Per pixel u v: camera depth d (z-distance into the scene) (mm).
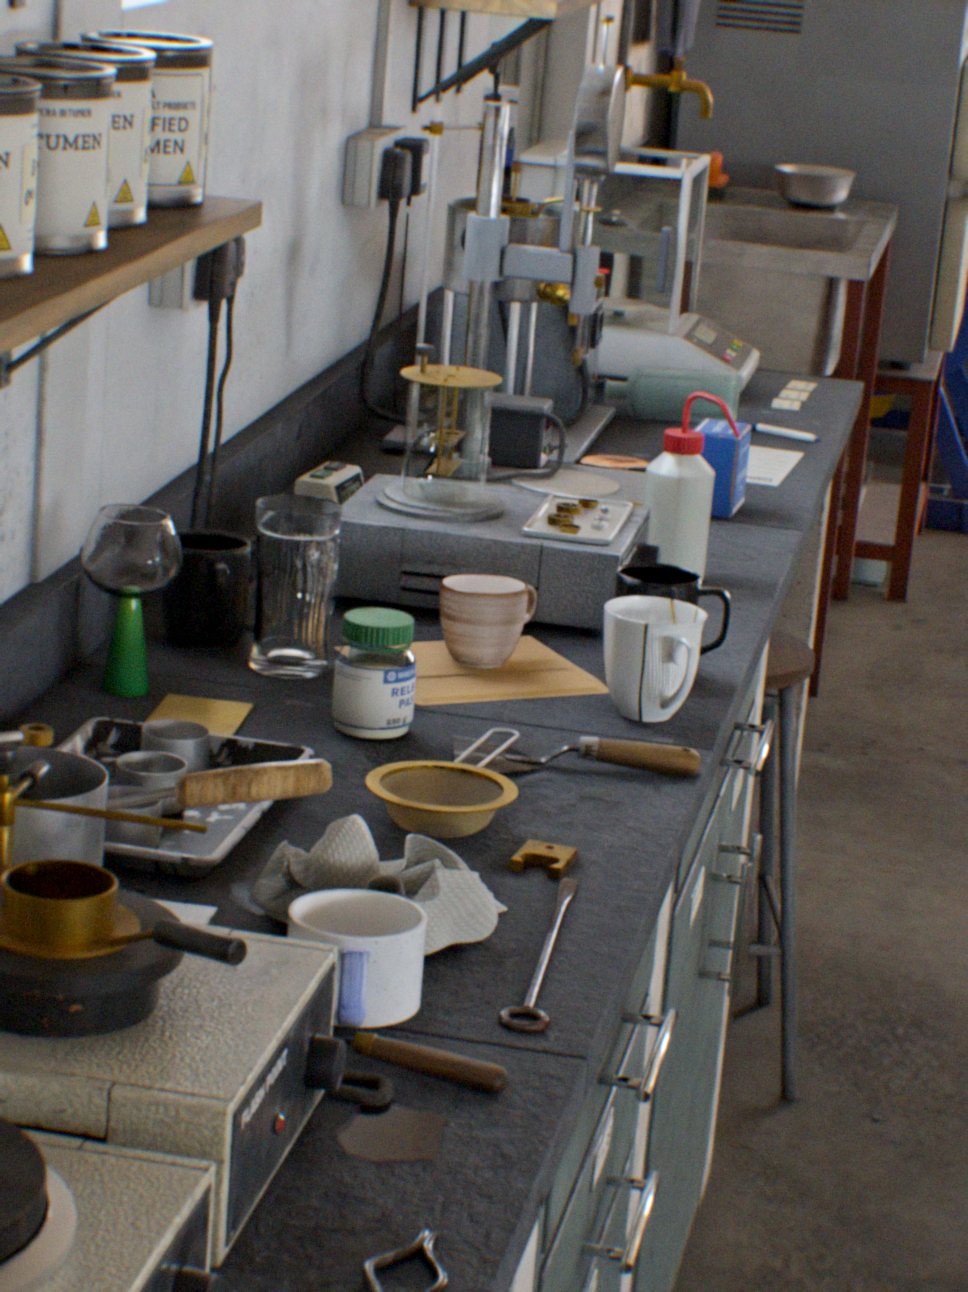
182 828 1897
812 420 4211
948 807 5358
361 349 3967
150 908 1852
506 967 2214
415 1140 1923
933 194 6473
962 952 4690
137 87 2383
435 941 2207
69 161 2243
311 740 2682
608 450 3920
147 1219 1585
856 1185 3878
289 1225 1802
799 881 4935
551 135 5641
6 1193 1533
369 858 2253
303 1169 1874
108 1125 1710
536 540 3059
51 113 2227
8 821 1915
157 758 2493
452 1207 1841
